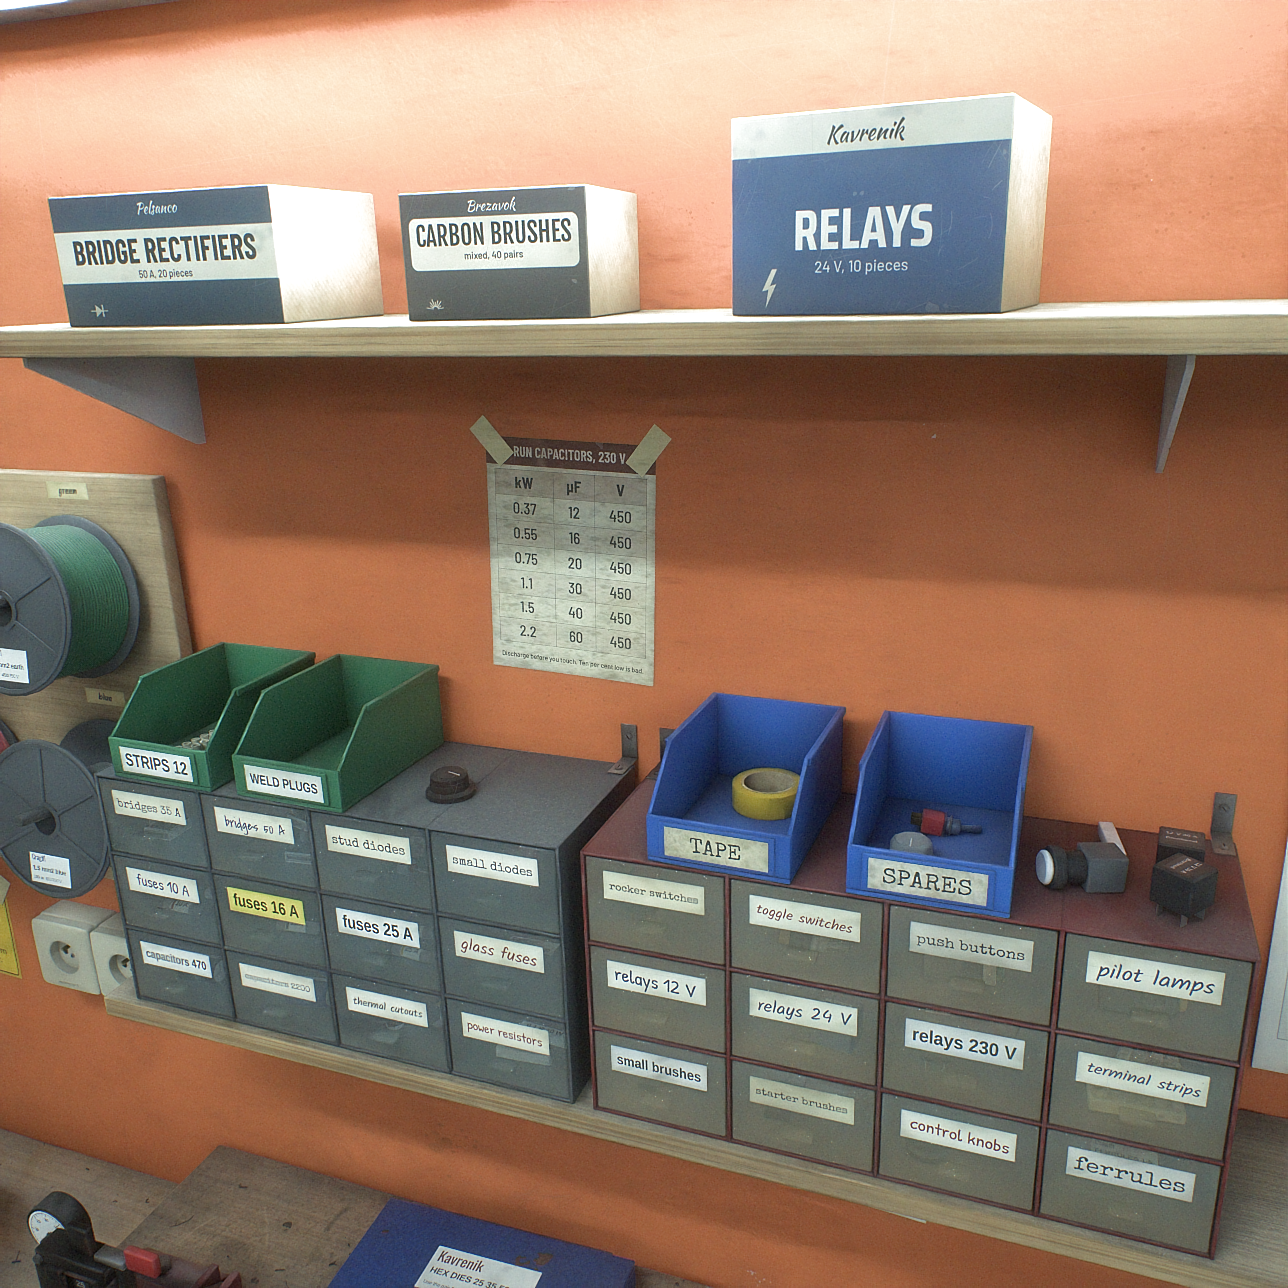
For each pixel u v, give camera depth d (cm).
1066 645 83.3
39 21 98.2
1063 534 81.1
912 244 63.9
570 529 94.7
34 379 110.3
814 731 90.1
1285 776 80.7
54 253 105.0
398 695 96.1
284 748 98.9
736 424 87.1
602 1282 108.6
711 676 94.2
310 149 92.8
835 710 88.9
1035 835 83.9
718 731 93.4
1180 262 73.6
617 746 99.4
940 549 84.5
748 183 67.1
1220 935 70.9
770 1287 111.8
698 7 79.2
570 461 92.8
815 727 90.0
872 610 87.7
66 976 128.6
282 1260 117.1
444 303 76.1
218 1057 130.8
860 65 76.7
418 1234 114.6
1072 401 78.3
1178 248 73.4
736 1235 111.3
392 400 97.1
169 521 107.8
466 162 88.5
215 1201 124.9
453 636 102.1
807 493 86.8
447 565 100.1
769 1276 111.4
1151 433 77.2
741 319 65.1
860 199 64.5
